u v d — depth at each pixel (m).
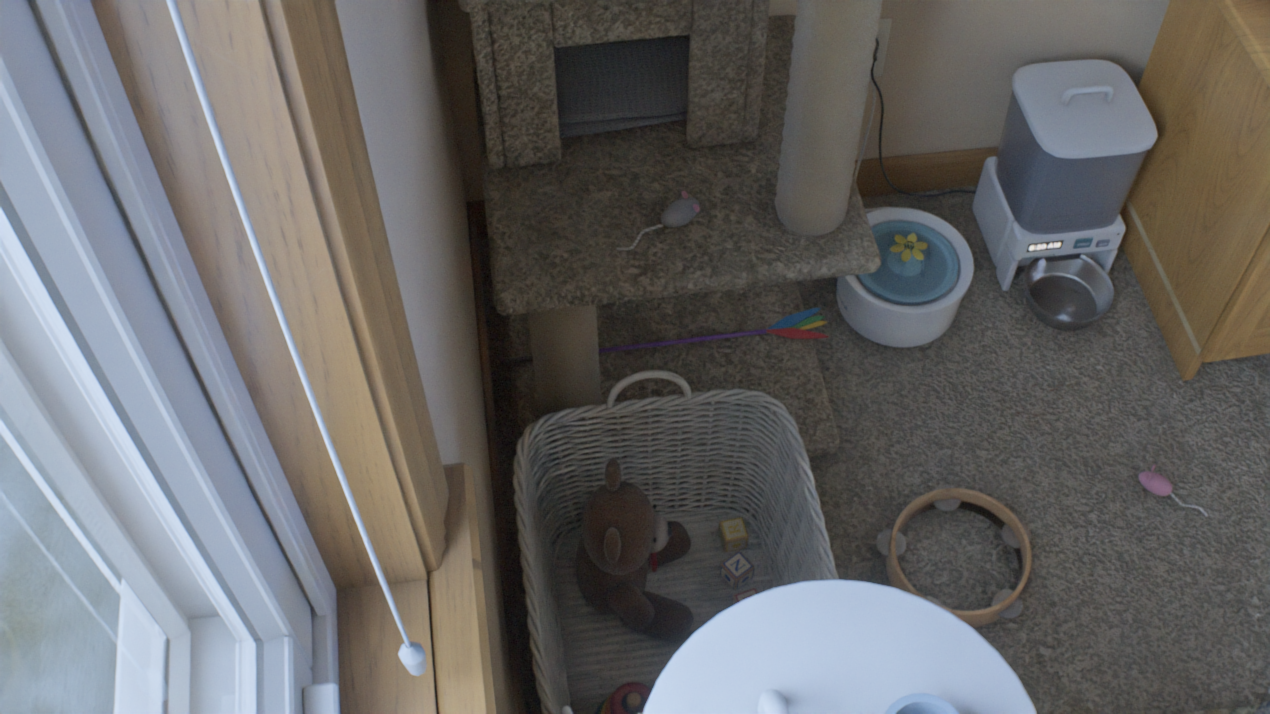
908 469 1.901
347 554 0.706
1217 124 1.791
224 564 0.570
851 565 1.810
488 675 0.711
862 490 1.881
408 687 0.703
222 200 0.477
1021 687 0.590
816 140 1.449
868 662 0.591
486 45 1.476
